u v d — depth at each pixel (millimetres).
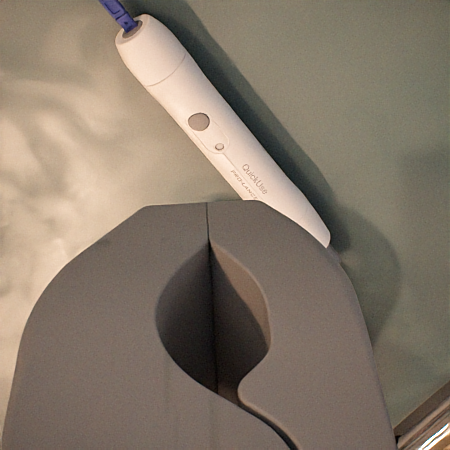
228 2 340
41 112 364
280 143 375
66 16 341
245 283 217
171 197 389
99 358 190
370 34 349
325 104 365
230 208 247
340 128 372
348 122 370
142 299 205
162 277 213
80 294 208
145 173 382
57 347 193
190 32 346
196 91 343
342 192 389
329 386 182
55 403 181
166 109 348
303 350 190
